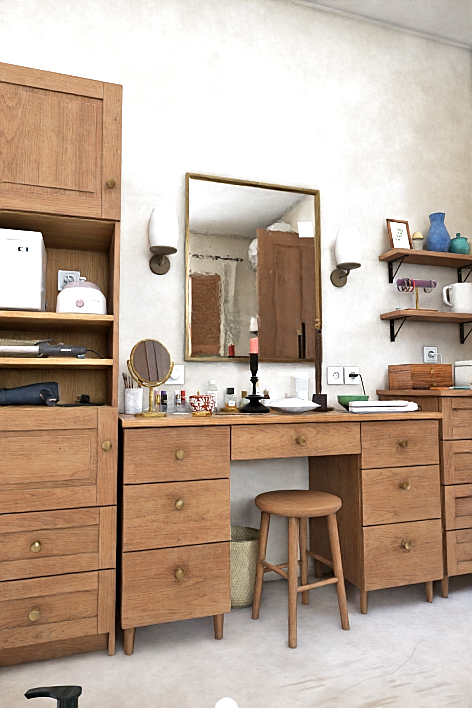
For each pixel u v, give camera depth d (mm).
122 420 1552
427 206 2582
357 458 1855
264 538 1805
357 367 2367
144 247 2088
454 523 1958
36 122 1582
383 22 2563
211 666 1492
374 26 2558
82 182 1614
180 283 2127
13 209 1541
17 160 1555
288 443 1739
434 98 2650
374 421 1858
